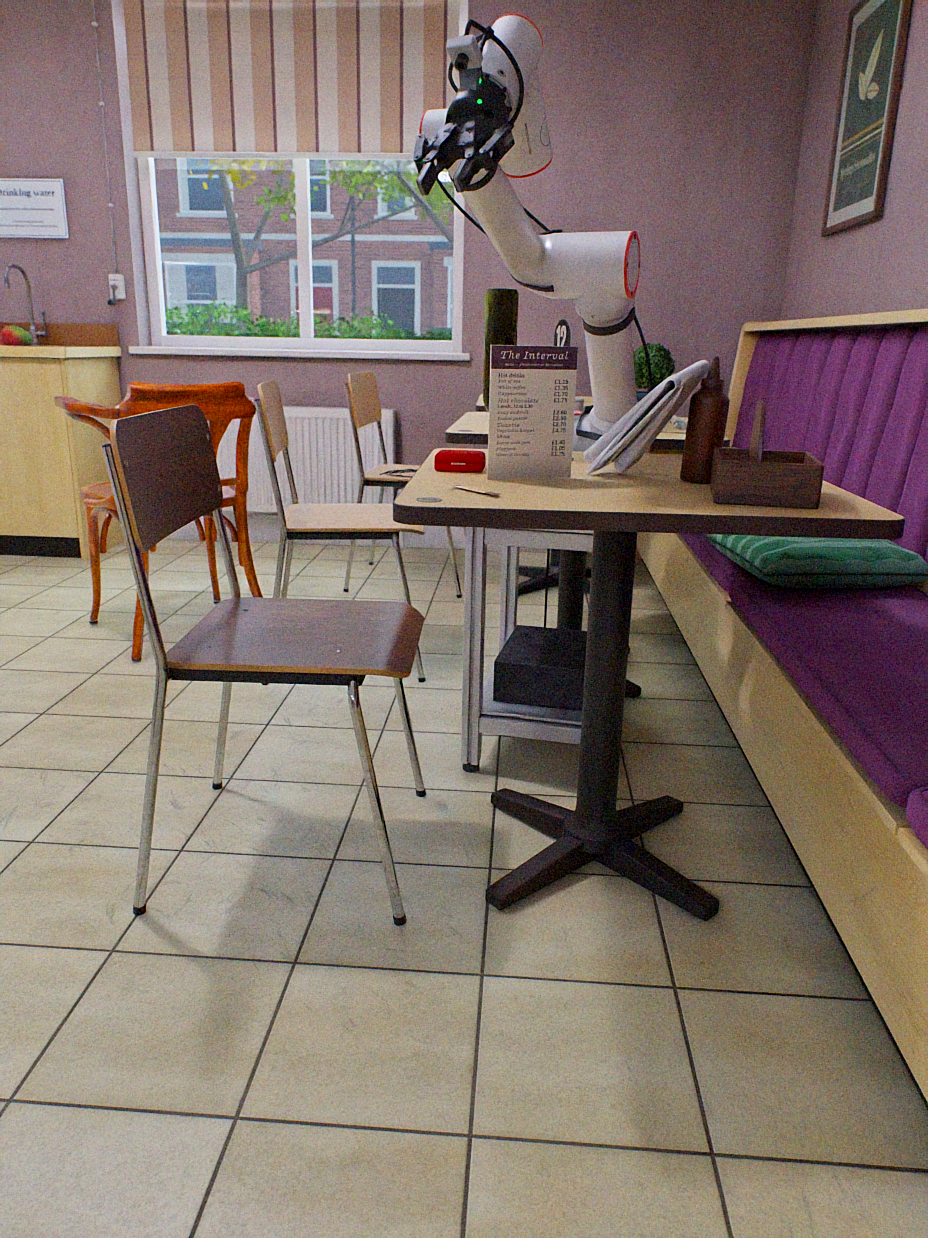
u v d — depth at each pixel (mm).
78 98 3875
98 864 1687
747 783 2050
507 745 2218
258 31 3782
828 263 3321
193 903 1576
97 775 2026
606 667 1599
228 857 1718
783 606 1823
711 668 2362
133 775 2030
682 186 3804
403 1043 1272
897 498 2237
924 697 1333
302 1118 1147
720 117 3719
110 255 4054
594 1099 1184
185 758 2116
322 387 4156
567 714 2034
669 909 1586
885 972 1210
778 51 3636
